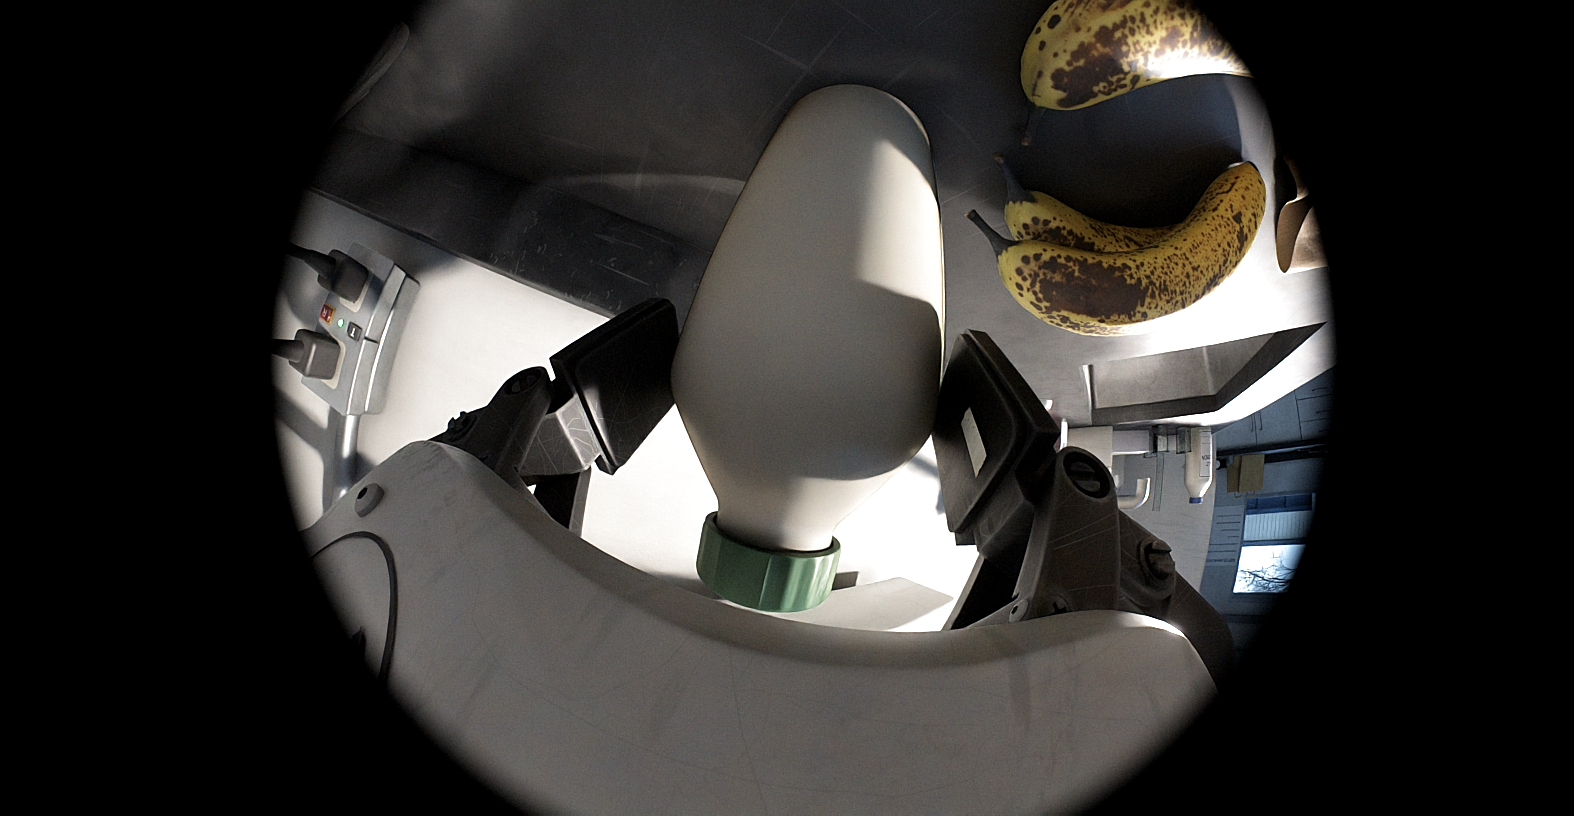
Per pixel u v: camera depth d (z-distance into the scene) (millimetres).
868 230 57
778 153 73
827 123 71
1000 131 82
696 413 57
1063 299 88
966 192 122
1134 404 389
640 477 195
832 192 60
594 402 51
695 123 112
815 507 57
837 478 54
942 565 395
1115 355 203
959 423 57
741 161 136
